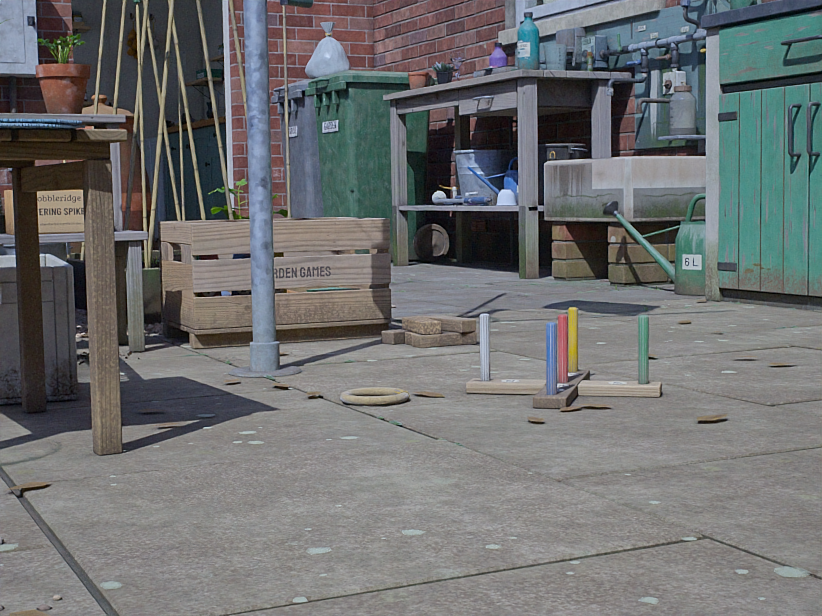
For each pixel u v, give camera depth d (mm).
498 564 1231
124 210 5087
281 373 2569
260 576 1206
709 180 4096
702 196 4365
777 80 3812
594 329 3323
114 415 1795
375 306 3199
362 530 1363
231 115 7558
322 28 7665
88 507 1486
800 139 3706
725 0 4857
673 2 5172
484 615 1088
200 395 2339
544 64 6036
